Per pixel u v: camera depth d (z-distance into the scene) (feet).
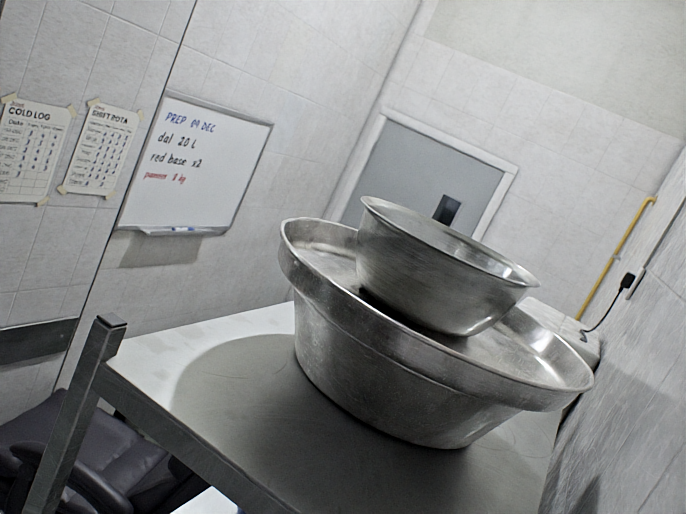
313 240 3.031
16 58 5.015
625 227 10.374
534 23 10.810
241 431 1.933
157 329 9.408
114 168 6.544
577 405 4.165
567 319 5.137
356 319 2.050
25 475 5.636
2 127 5.200
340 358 2.247
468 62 11.312
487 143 11.243
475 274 2.328
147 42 6.096
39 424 6.677
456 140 11.407
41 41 5.129
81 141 5.990
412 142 11.808
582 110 10.559
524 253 11.069
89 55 5.596
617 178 10.388
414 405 2.189
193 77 7.342
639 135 10.220
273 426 2.042
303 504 1.729
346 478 1.944
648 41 10.099
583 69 10.521
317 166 11.322
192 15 6.837
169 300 9.295
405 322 2.527
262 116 8.991
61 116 5.651
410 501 1.982
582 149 10.589
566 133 10.682
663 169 10.100
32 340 6.729
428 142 11.680
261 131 9.085
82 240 6.680
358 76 10.949
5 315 6.270
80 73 5.609
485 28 11.158
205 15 7.007
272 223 10.915
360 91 11.309
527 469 2.605
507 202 11.148
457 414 2.206
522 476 2.520
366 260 2.548
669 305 2.854
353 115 11.554
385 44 11.234
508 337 3.074
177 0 6.158
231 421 1.961
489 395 2.030
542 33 10.764
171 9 6.150
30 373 7.017
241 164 9.064
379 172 12.113
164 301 9.192
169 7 6.115
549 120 10.786
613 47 10.316
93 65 5.686
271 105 9.050
